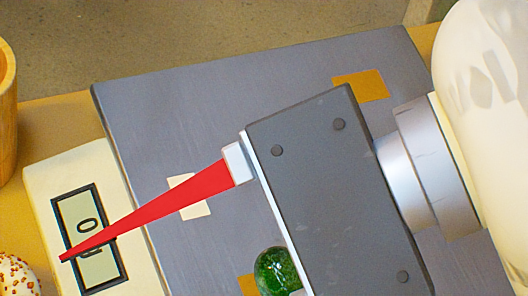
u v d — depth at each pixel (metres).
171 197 0.728
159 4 2.593
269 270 1.069
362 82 1.263
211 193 0.724
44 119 1.258
